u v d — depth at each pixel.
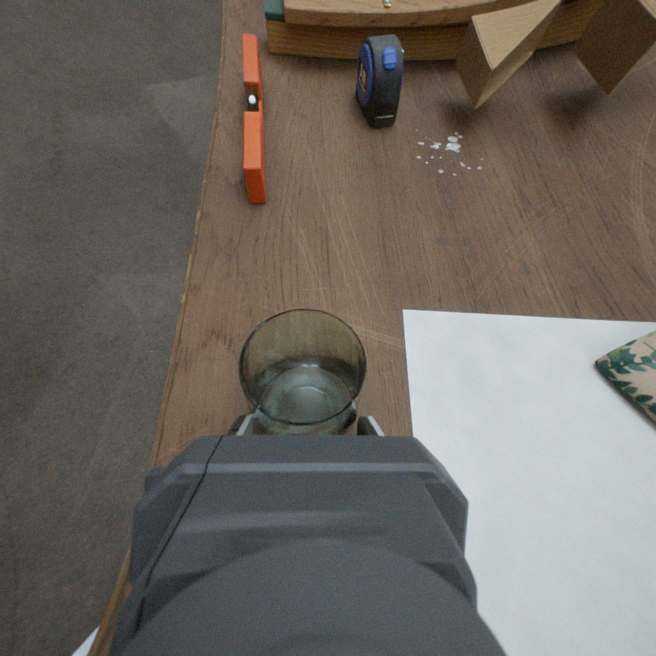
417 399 0.264
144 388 1.170
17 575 0.954
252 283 0.307
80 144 1.718
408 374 0.273
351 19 0.447
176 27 2.253
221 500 0.110
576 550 0.225
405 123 0.437
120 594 0.203
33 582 0.946
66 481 1.033
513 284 0.324
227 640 0.056
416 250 0.338
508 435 0.255
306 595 0.059
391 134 0.425
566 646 0.207
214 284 0.304
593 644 0.209
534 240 0.353
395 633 0.057
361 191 0.373
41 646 0.906
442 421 0.257
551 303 0.316
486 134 0.435
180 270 1.411
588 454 0.252
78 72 1.948
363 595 0.060
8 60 1.896
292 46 0.486
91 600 0.926
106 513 0.999
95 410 1.127
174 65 2.094
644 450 0.257
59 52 1.988
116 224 1.506
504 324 0.301
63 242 1.440
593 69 0.423
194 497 0.111
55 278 1.356
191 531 0.098
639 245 0.355
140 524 0.125
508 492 0.236
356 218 0.354
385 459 0.134
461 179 0.392
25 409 1.123
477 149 0.420
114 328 1.269
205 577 0.068
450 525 0.135
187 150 1.768
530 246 0.349
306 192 0.367
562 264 0.339
